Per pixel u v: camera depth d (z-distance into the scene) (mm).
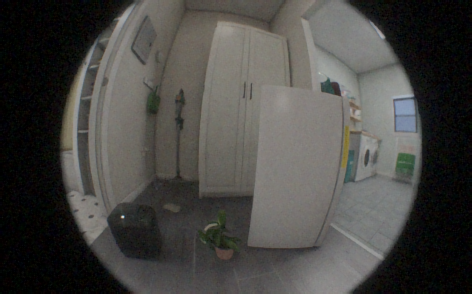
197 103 1531
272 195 550
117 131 658
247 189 1254
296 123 511
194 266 414
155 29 751
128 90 711
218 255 497
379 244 355
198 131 1574
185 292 260
